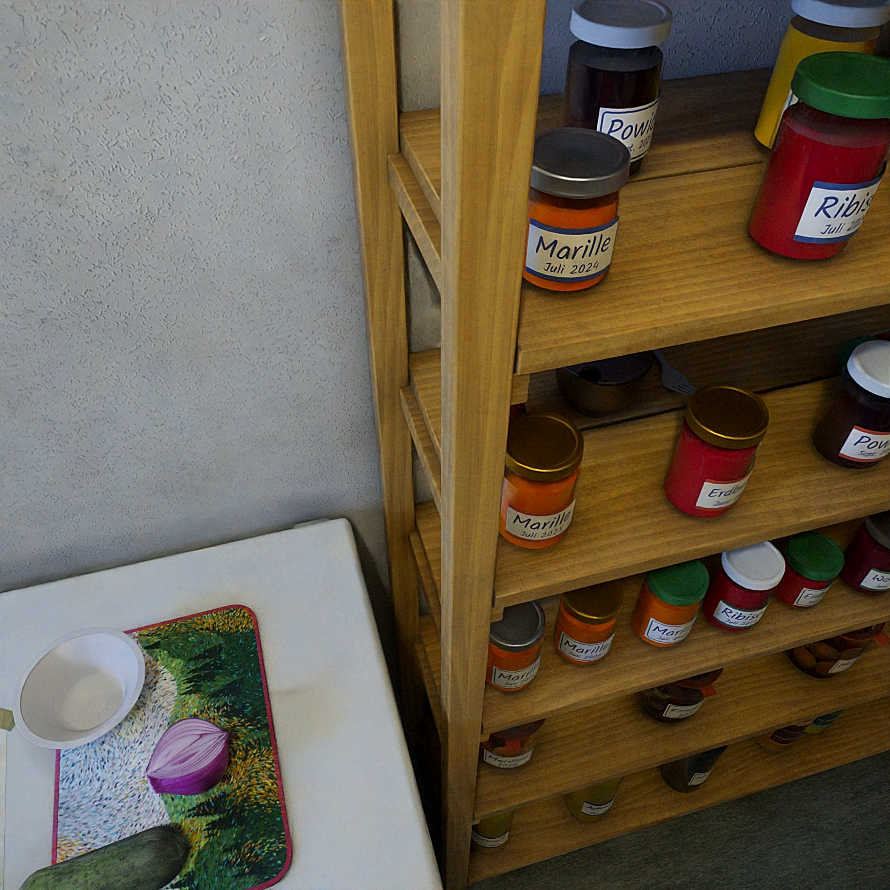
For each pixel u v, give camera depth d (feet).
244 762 2.574
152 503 3.146
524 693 2.978
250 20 1.989
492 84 1.136
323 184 2.365
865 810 5.115
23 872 2.361
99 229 2.272
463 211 1.276
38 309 2.400
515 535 2.259
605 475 2.520
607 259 1.611
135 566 3.116
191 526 3.310
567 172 1.461
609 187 1.469
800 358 2.915
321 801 2.502
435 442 2.647
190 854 2.384
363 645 2.878
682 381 2.820
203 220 2.341
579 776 3.759
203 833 2.425
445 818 3.618
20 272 2.300
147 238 2.333
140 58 1.982
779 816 5.089
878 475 2.521
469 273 1.370
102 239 2.296
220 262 2.457
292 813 2.477
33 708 2.567
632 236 1.813
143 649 2.852
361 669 2.813
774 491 2.475
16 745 2.624
